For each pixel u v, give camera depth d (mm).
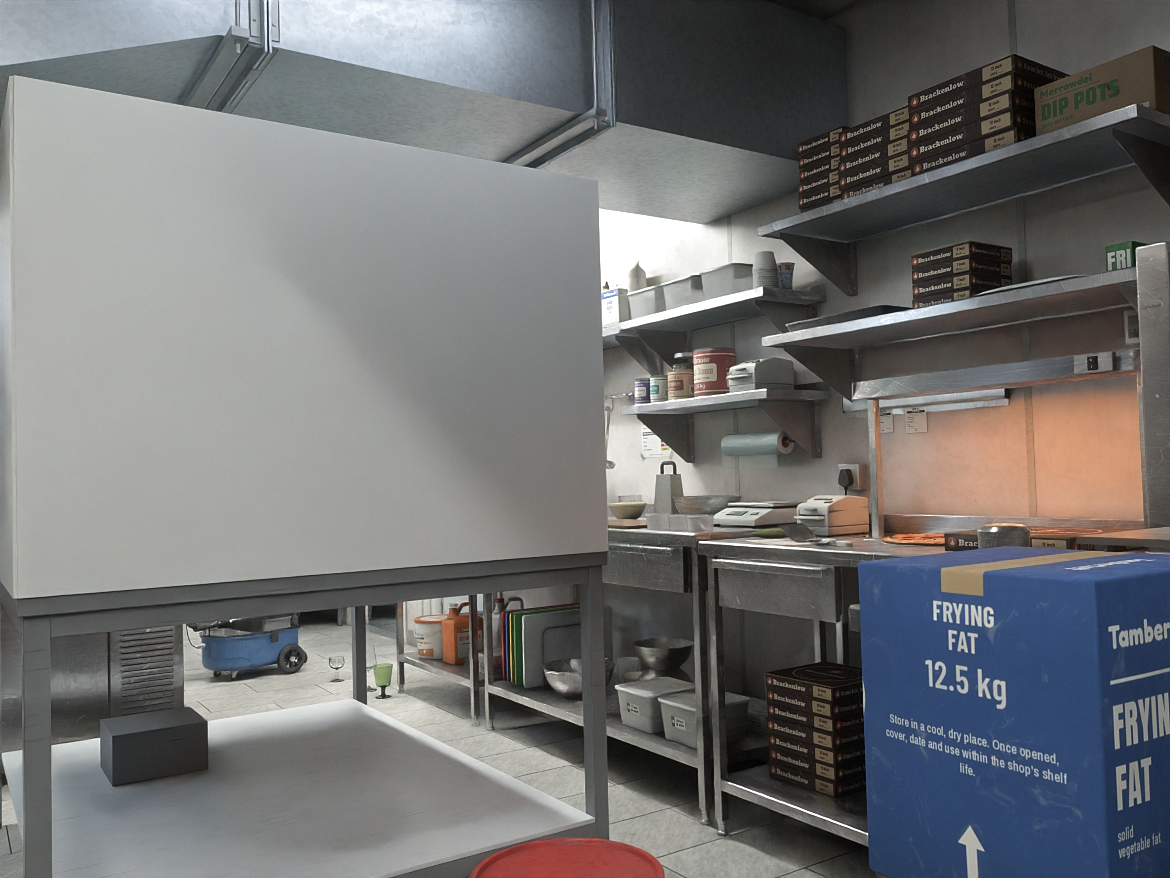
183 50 2169
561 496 2390
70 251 1809
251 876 2116
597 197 2490
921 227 3039
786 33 3137
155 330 1886
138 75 2224
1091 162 2481
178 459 1899
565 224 2432
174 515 1890
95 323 1827
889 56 3140
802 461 3466
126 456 1847
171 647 3920
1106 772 817
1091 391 2590
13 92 1770
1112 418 2544
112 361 1841
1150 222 2462
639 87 2794
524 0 2591
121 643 3824
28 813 1746
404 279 2182
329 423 2071
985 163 2450
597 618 2453
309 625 7412
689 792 3300
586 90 2691
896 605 999
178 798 2658
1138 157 2268
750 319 3687
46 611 1767
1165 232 2431
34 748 1756
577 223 2452
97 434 1821
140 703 3851
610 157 3050
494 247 2315
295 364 2036
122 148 1867
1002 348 2808
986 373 2458
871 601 1027
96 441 1820
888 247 3146
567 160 3069
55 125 1804
